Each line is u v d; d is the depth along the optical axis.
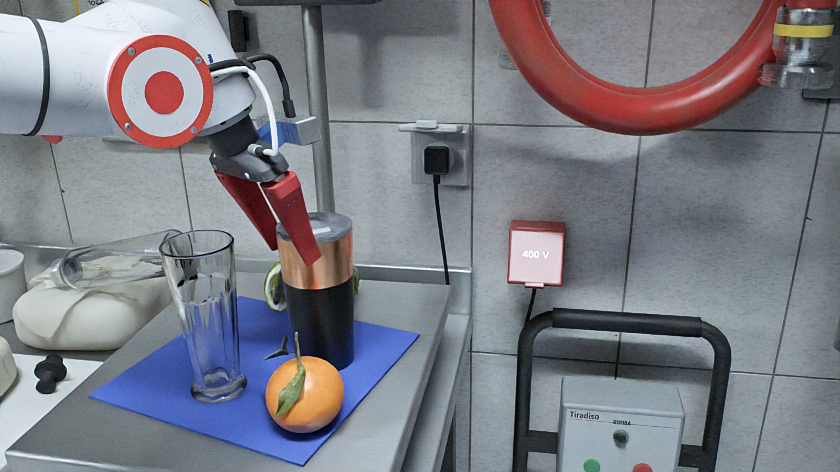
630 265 1.062
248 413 0.727
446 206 1.081
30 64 0.414
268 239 0.770
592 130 0.996
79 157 1.170
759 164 0.971
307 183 1.110
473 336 1.160
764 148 0.962
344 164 1.086
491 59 0.985
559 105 0.816
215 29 0.615
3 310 1.111
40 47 0.420
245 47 1.027
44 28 0.430
